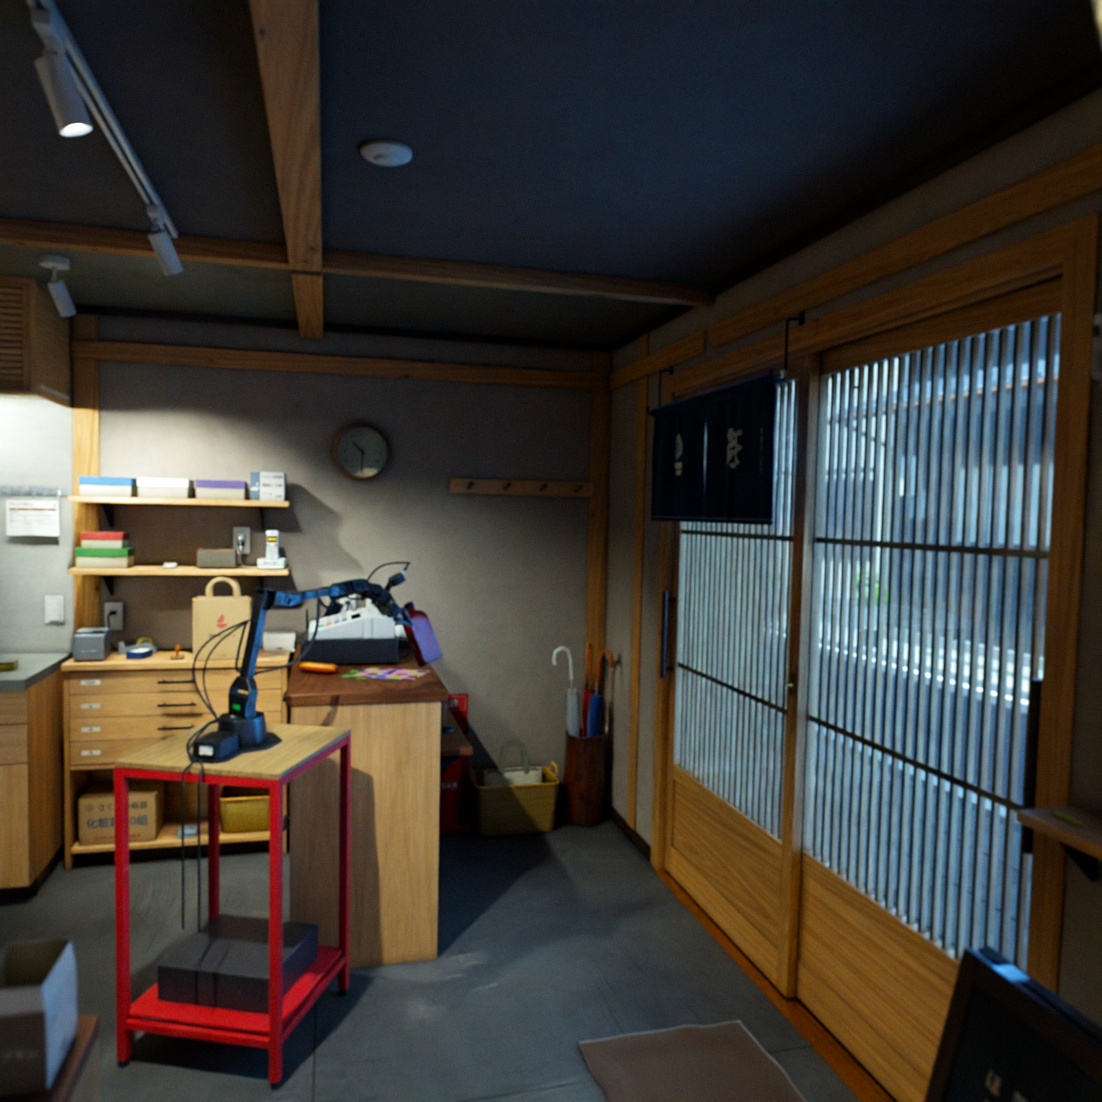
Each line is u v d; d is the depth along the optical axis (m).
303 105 1.620
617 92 1.696
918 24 1.437
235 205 2.381
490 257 2.821
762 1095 2.207
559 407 4.202
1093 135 1.577
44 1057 1.019
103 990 2.629
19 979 1.123
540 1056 2.360
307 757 2.311
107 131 1.877
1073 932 1.606
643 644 3.803
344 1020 2.505
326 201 2.336
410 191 2.250
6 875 3.152
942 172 1.963
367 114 1.814
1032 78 1.602
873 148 1.924
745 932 2.916
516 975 2.772
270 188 2.248
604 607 4.313
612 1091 2.202
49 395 3.363
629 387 4.005
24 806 3.155
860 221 2.272
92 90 1.691
